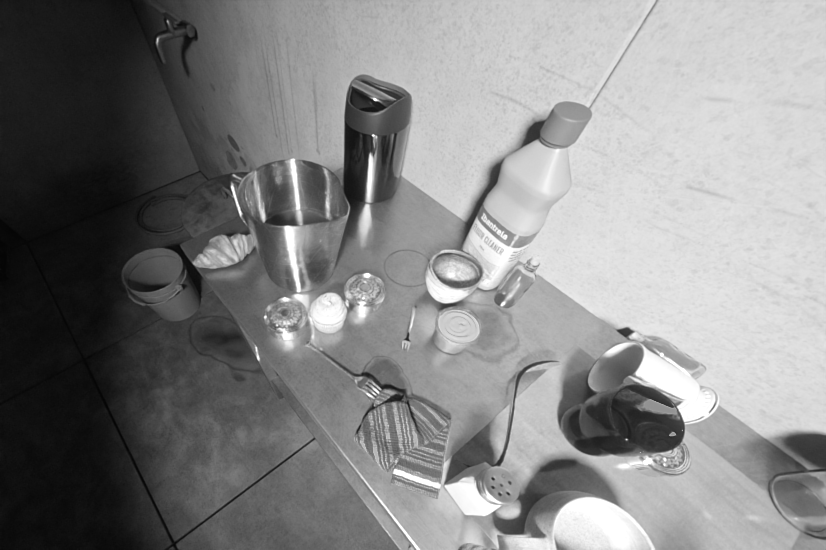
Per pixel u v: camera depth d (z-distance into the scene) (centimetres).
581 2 35.5
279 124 99.0
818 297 34.1
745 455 42.9
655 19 32.2
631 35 34.1
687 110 33.9
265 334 51.0
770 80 29.1
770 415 43.1
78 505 117.0
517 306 53.8
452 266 53.3
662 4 31.4
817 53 26.7
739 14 28.5
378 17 54.8
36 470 122.5
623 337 51.2
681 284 42.7
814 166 29.8
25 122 143.4
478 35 44.9
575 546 37.2
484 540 38.2
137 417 132.1
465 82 49.7
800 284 34.6
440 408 45.6
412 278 56.4
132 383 138.9
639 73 35.1
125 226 182.5
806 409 39.9
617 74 36.4
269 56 84.0
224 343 148.2
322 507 117.2
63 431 129.3
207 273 56.7
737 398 45.0
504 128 49.0
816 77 27.3
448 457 42.6
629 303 49.1
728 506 40.0
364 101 58.1
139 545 111.4
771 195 32.7
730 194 34.9
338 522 115.1
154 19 128.2
